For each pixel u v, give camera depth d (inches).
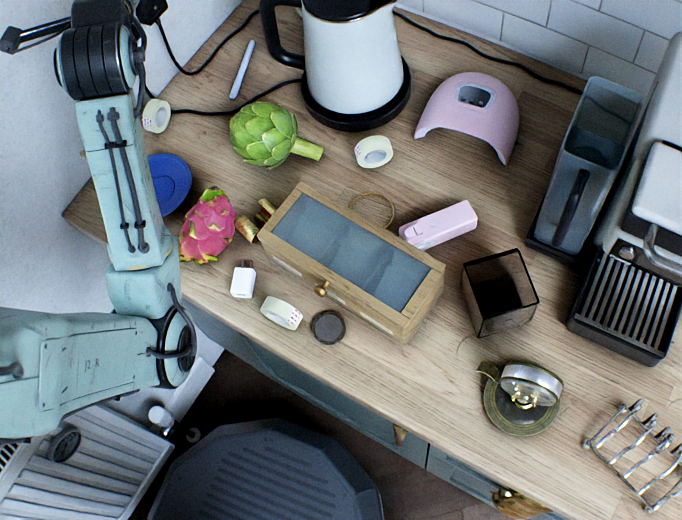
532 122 38.75
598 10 34.64
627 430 30.17
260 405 69.43
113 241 26.61
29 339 17.71
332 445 58.36
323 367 33.60
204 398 70.45
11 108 32.76
